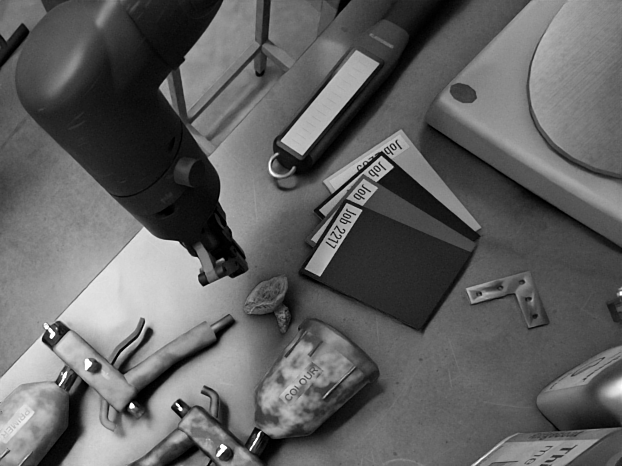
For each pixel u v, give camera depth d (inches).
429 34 27.12
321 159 27.51
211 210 18.15
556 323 24.56
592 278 24.50
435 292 25.25
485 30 26.61
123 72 13.60
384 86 27.27
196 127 67.48
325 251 26.47
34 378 29.49
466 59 26.63
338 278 26.21
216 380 27.35
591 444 18.15
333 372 22.90
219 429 25.26
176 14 13.46
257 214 27.88
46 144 71.67
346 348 22.58
